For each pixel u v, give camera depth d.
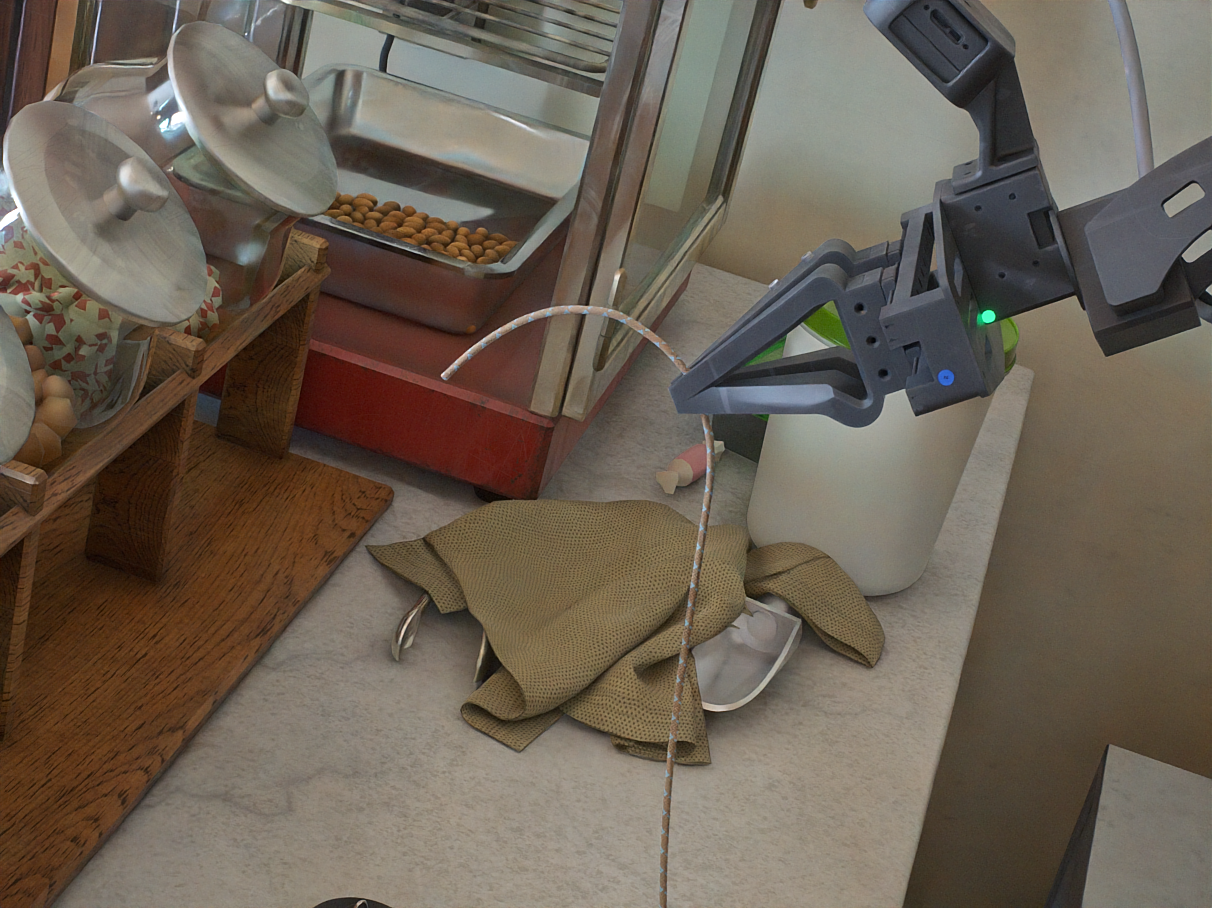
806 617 1.277
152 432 1.132
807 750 1.192
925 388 0.742
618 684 1.161
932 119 1.723
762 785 1.153
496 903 1.019
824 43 1.723
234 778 1.056
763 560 1.323
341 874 1.012
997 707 1.881
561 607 1.249
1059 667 1.855
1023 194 0.778
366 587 1.235
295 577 1.204
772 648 1.261
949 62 0.763
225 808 1.035
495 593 1.222
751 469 1.476
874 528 1.322
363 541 1.279
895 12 0.758
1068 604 1.833
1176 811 1.497
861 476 1.307
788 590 1.277
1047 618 1.842
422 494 1.344
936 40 0.761
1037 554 1.825
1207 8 1.644
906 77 1.716
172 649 1.117
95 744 1.034
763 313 0.809
